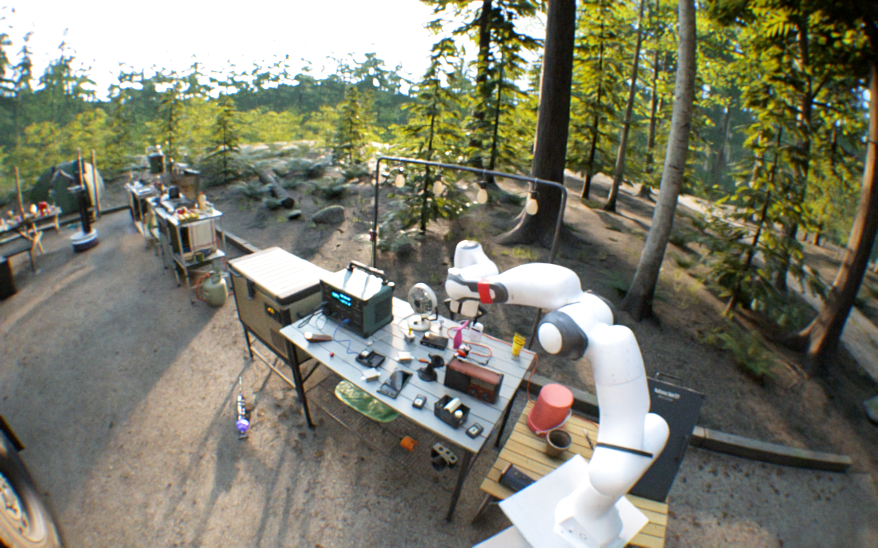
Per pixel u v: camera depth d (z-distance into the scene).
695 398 0.956
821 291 1.785
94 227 4.147
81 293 2.218
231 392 1.740
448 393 1.148
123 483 0.850
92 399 1.213
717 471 1.241
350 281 1.491
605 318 0.640
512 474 0.987
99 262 2.951
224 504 1.025
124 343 1.823
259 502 1.102
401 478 1.402
